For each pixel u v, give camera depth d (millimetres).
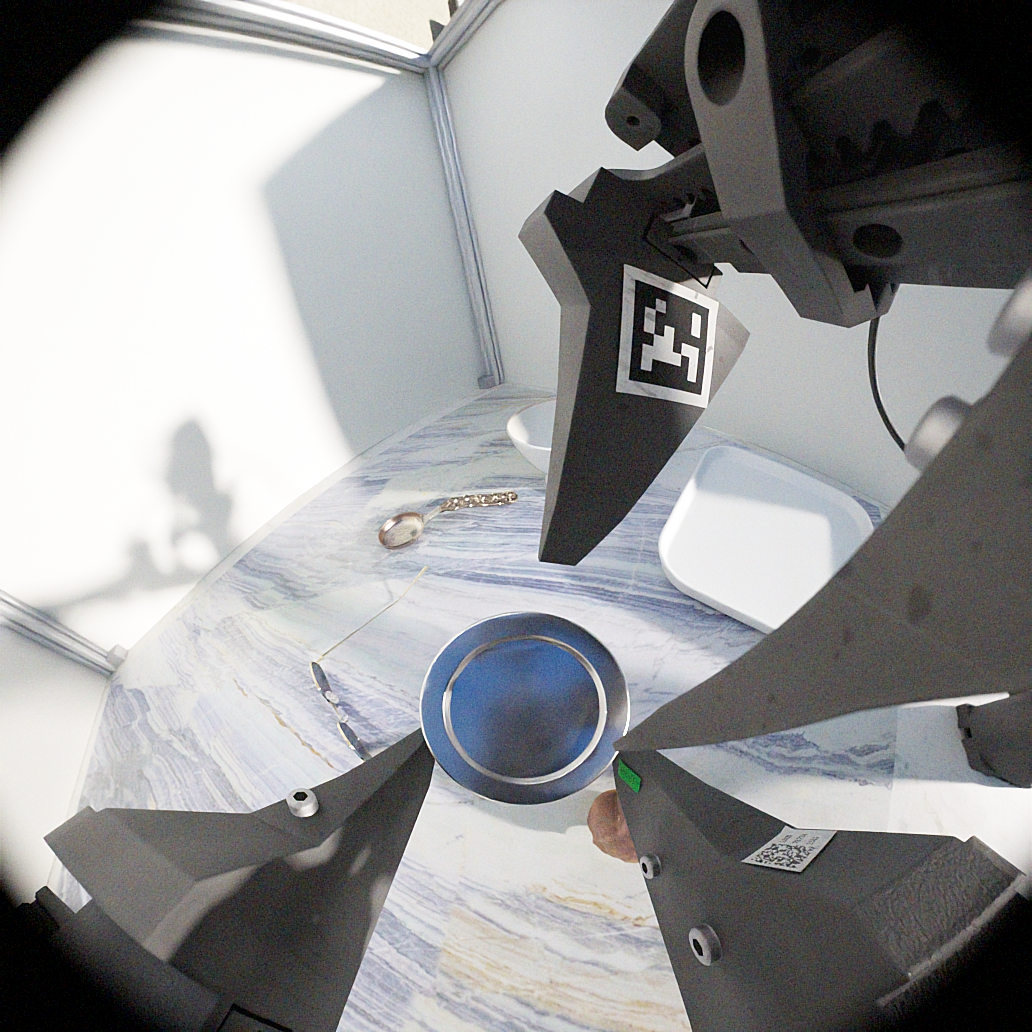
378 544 357
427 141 295
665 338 55
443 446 511
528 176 319
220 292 237
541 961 64
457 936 77
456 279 531
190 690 207
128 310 150
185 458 296
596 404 58
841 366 226
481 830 134
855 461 270
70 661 155
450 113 262
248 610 301
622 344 54
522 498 377
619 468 67
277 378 378
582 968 59
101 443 178
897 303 133
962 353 103
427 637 258
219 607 310
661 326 53
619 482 68
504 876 108
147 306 167
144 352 189
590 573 284
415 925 80
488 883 104
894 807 64
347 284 386
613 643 229
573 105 190
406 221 385
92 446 169
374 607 288
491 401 630
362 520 398
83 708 143
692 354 58
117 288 128
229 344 288
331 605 296
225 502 378
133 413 205
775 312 256
